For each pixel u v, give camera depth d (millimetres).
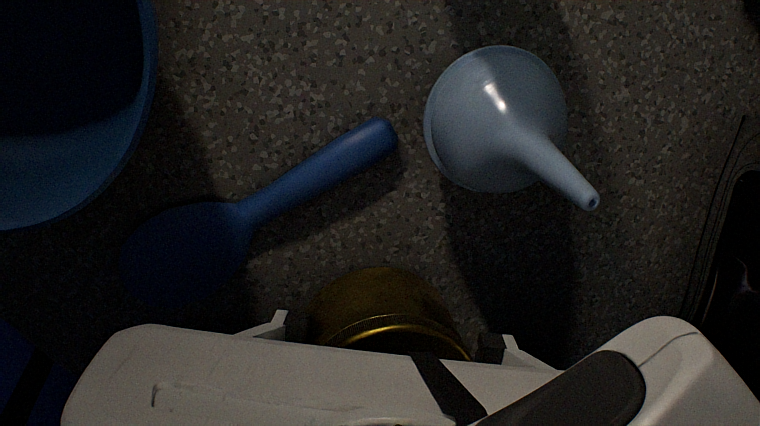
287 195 243
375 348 232
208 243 253
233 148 242
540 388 98
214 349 197
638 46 250
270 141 243
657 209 287
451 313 293
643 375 85
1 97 205
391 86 241
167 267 255
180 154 239
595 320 311
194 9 216
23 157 200
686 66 257
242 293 270
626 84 257
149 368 180
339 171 241
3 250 243
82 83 212
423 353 211
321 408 175
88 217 243
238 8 219
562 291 299
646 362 87
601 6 240
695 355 80
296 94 237
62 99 211
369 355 205
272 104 237
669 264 303
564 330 310
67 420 150
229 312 273
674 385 78
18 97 208
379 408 151
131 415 155
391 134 239
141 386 169
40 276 251
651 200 285
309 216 260
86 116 206
